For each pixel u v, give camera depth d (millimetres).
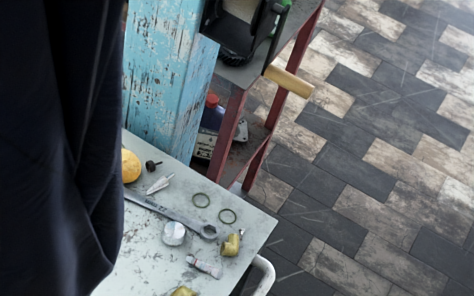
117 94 676
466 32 3303
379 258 2464
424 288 2419
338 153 2730
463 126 2926
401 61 3114
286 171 2634
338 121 2834
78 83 618
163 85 1354
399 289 2400
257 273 2348
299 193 2581
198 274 1256
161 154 1407
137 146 1410
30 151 610
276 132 2746
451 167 2777
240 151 2091
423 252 2509
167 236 1270
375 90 2977
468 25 3337
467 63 3171
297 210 2532
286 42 1626
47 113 593
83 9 556
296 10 1700
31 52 539
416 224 2580
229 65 1550
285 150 2696
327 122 2821
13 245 697
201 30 1230
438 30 3282
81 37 577
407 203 2633
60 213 711
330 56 3063
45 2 586
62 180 685
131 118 1477
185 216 1316
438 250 2525
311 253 2431
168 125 1425
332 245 2465
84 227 808
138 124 1477
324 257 2429
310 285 2353
